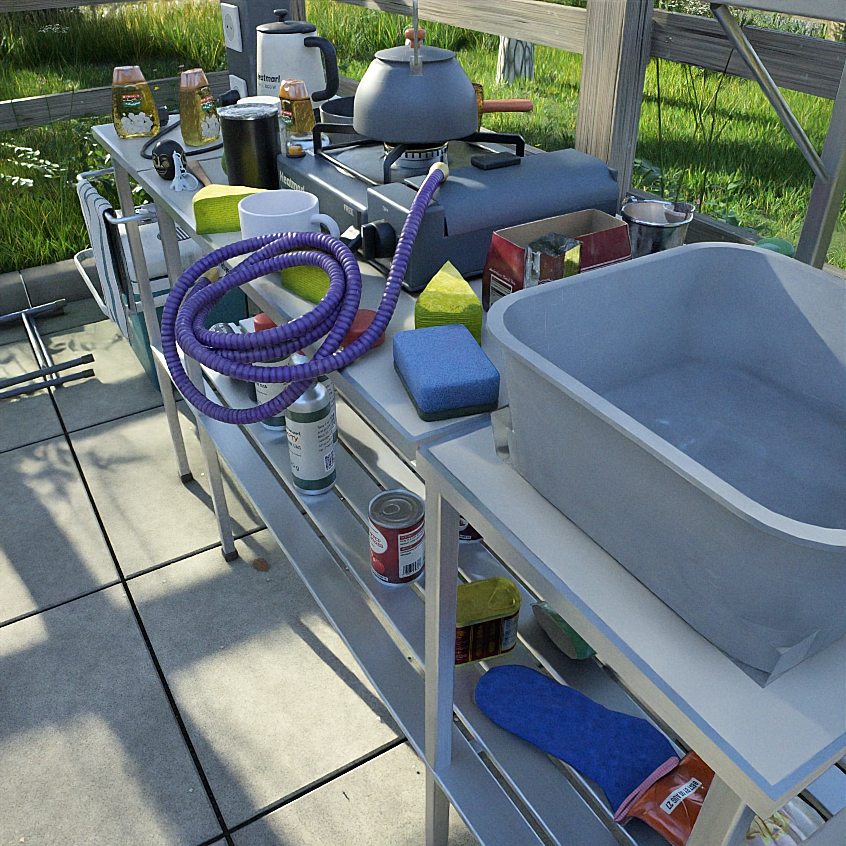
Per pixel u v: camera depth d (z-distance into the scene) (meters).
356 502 1.203
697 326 0.626
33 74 5.210
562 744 0.851
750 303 0.607
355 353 0.669
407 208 0.743
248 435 1.971
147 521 1.704
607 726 0.869
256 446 1.932
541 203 0.814
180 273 1.248
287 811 1.164
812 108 4.326
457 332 0.659
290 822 1.150
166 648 1.418
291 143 1.061
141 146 1.262
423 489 1.228
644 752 0.843
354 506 1.198
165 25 6.347
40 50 5.540
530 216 0.811
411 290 0.778
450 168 0.925
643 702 0.912
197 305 0.722
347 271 0.704
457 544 0.655
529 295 0.527
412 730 0.876
